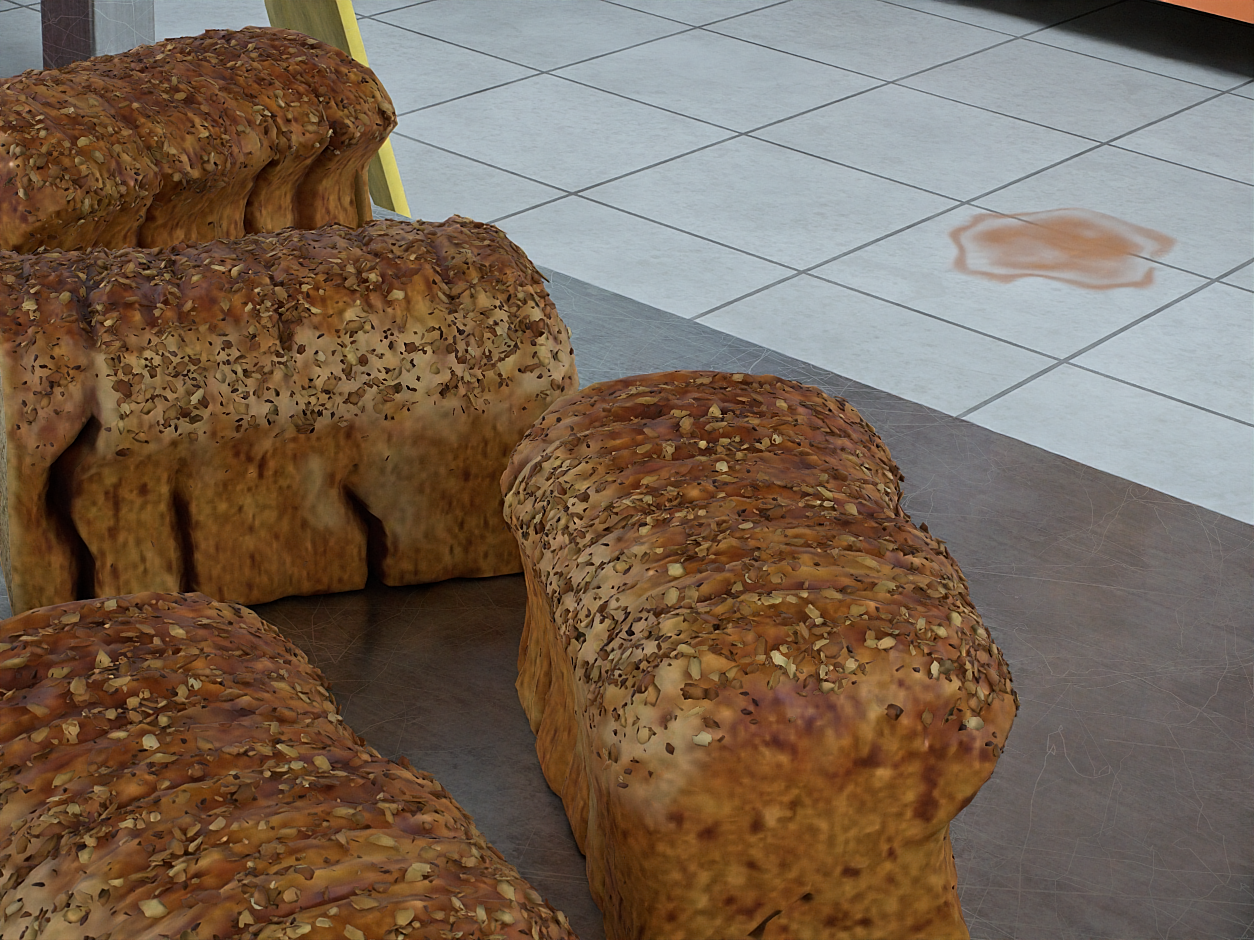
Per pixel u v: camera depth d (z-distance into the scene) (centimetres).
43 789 57.1
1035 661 84.4
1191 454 148.7
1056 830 75.5
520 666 80.8
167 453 80.5
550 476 74.9
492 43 213.5
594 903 70.8
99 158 95.5
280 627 83.4
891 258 174.3
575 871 72.1
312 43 107.6
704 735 63.1
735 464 72.9
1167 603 88.6
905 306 166.6
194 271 83.5
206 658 62.1
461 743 77.8
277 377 81.1
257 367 81.0
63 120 96.5
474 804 74.8
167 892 53.2
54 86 98.9
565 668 74.4
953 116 203.4
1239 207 188.1
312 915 52.1
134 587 82.5
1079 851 74.6
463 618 84.7
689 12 225.5
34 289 81.6
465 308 83.6
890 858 65.6
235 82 103.3
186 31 211.2
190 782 57.0
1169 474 146.1
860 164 191.5
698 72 209.7
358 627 83.7
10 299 81.3
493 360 83.1
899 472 78.4
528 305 84.1
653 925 65.3
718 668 63.7
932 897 66.4
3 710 59.5
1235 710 82.4
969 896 72.2
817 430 76.5
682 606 65.7
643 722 63.8
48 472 80.4
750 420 76.1
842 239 177.0
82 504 80.7
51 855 55.2
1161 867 74.1
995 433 100.4
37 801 56.9
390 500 84.6
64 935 53.4
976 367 158.3
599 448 75.1
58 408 78.7
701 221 178.5
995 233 179.8
